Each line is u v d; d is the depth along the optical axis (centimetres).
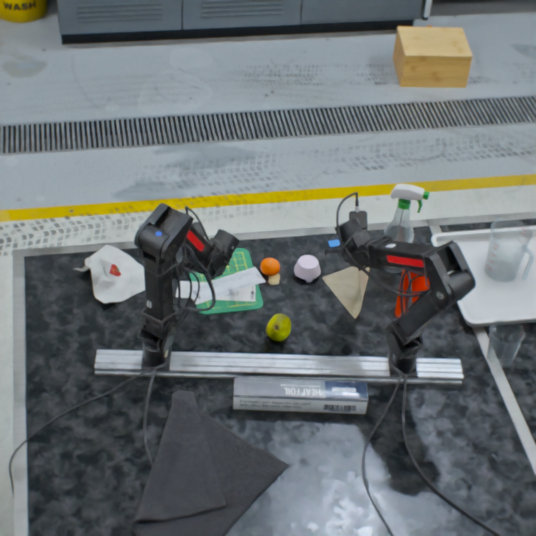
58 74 509.3
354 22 548.3
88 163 460.8
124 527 234.5
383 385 268.4
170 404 260.4
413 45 511.7
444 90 516.8
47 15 548.0
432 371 268.8
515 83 524.6
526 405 266.1
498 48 547.7
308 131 486.1
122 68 515.9
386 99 508.5
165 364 262.8
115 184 451.4
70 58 519.9
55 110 487.9
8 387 368.0
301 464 249.4
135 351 268.2
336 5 532.5
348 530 237.0
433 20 564.9
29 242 421.8
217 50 532.2
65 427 253.6
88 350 271.7
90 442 250.8
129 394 262.0
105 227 431.1
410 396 266.2
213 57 527.3
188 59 524.8
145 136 476.8
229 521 236.4
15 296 284.3
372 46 542.7
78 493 240.3
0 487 338.2
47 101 492.7
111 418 256.3
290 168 465.7
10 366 375.0
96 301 284.6
